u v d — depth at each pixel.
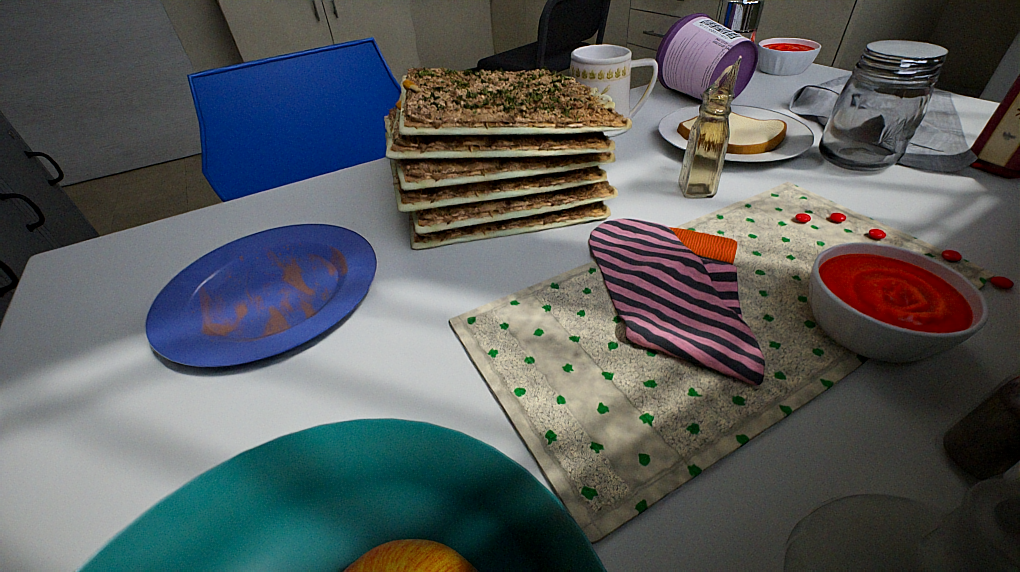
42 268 0.463
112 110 2.244
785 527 0.239
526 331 0.352
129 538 0.188
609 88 0.595
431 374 0.330
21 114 2.089
